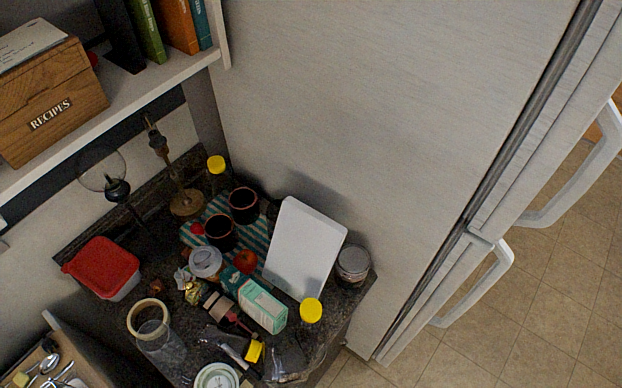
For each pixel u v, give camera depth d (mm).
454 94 500
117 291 824
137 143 903
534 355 1640
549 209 563
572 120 416
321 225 737
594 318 1733
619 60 340
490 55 431
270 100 781
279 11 598
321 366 1234
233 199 986
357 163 736
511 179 532
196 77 948
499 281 1871
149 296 886
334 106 669
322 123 722
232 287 814
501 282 1868
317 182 881
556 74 402
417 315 1015
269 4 601
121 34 609
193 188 1087
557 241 2009
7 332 838
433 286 864
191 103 982
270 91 760
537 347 1661
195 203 1016
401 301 1017
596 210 2136
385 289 1030
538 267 1915
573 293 1819
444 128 548
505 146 511
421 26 464
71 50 472
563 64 389
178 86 916
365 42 535
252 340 784
